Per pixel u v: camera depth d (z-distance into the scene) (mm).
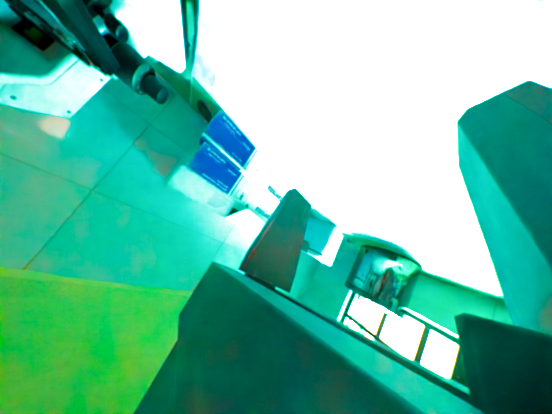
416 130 185
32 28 149
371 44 143
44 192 303
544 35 101
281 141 351
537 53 108
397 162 238
